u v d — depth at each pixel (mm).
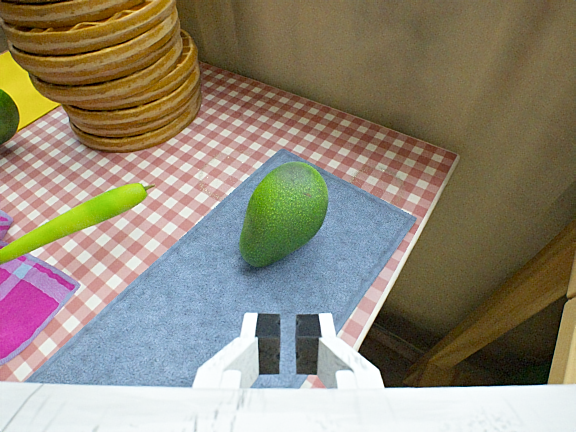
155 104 372
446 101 373
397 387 898
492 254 493
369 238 313
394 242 309
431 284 638
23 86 508
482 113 359
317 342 121
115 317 278
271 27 439
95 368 254
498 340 637
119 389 87
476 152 395
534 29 281
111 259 316
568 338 203
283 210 250
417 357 892
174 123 409
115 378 249
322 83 456
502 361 680
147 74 347
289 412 81
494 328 491
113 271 309
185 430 76
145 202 357
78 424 76
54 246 328
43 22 287
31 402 81
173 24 345
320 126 419
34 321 281
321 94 471
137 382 247
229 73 502
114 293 295
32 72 312
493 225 455
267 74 503
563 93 301
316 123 422
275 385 242
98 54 298
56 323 281
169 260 308
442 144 415
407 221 323
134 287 293
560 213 385
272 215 253
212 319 273
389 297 770
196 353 258
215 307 279
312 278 291
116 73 331
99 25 288
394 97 408
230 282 292
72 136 430
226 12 464
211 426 77
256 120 431
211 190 363
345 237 315
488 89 338
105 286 300
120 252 321
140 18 304
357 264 298
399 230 317
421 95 386
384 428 77
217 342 262
